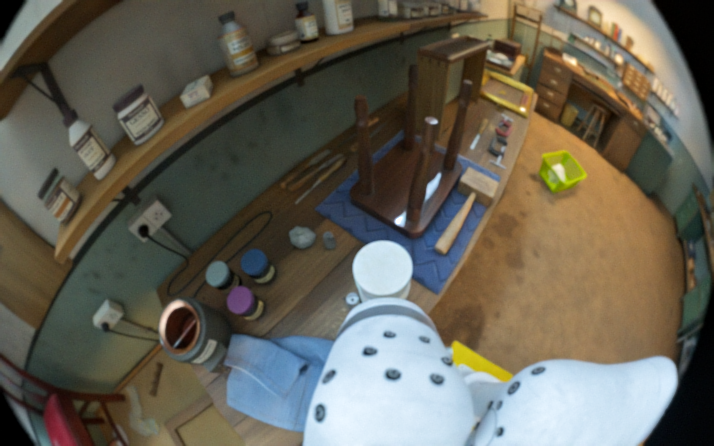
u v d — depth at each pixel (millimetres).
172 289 625
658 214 1035
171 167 521
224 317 535
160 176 506
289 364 454
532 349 986
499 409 70
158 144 301
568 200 1530
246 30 338
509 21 1981
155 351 703
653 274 762
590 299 1011
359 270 402
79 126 206
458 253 581
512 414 60
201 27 371
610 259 1103
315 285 593
